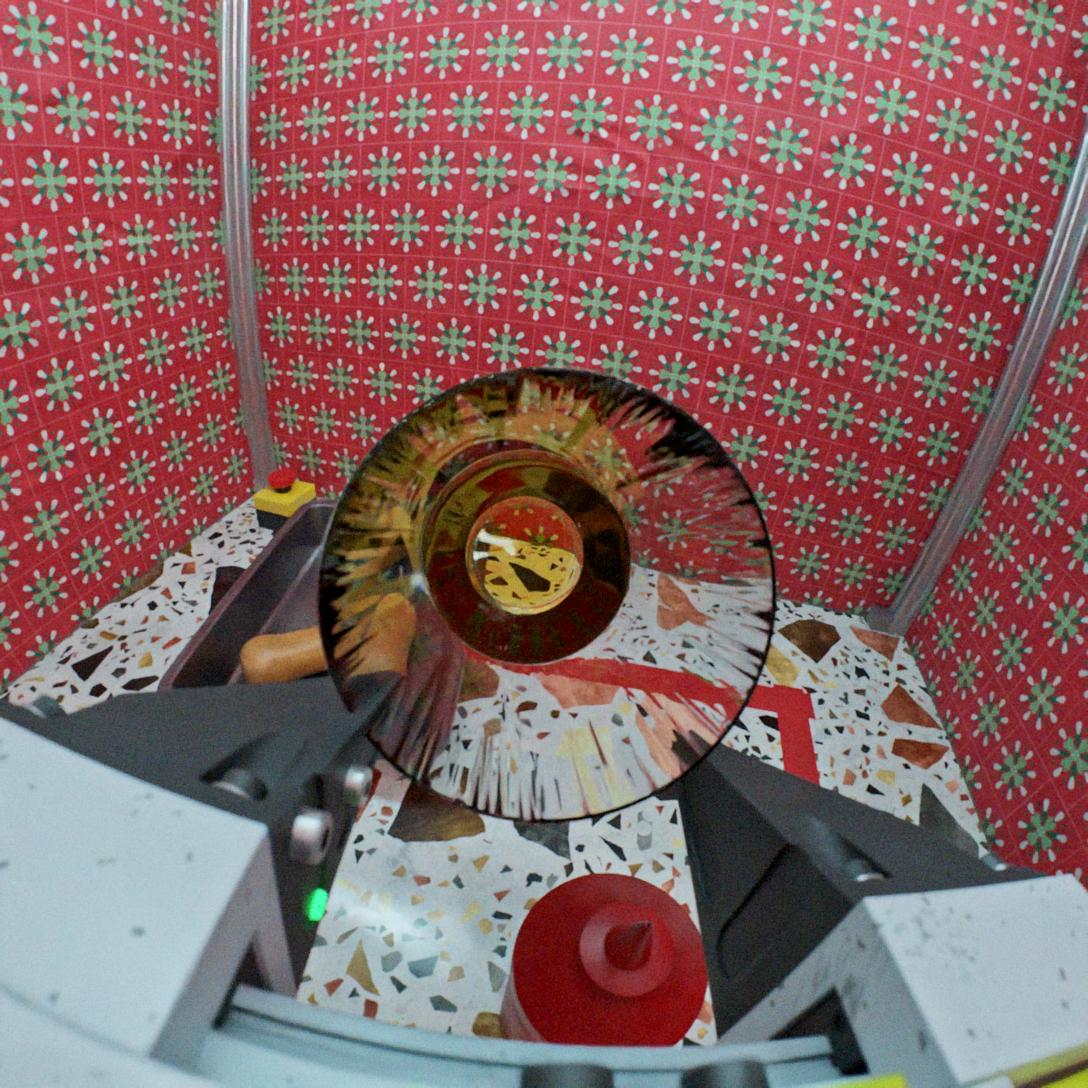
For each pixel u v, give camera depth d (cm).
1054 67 28.3
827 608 68.1
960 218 39.5
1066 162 32.6
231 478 71.3
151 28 33.7
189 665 41.1
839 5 32.0
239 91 45.8
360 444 72.0
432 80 44.4
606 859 36.8
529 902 33.3
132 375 49.2
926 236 41.6
